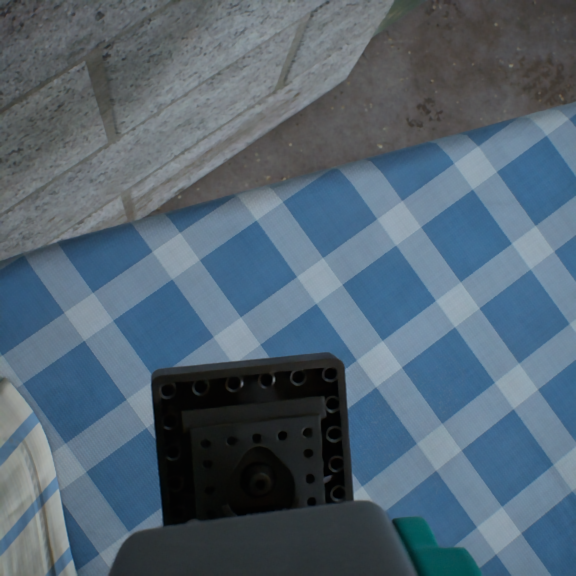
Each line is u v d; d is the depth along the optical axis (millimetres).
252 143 1293
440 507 394
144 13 583
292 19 829
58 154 739
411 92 1336
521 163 417
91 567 371
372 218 404
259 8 734
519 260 412
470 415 401
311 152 1304
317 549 89
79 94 644
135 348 383
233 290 392
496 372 405
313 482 212
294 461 210
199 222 393
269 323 392
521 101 1359
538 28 1376
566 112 426
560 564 399
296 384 215
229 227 394
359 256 401
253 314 392
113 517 374
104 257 385
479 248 410
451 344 403
